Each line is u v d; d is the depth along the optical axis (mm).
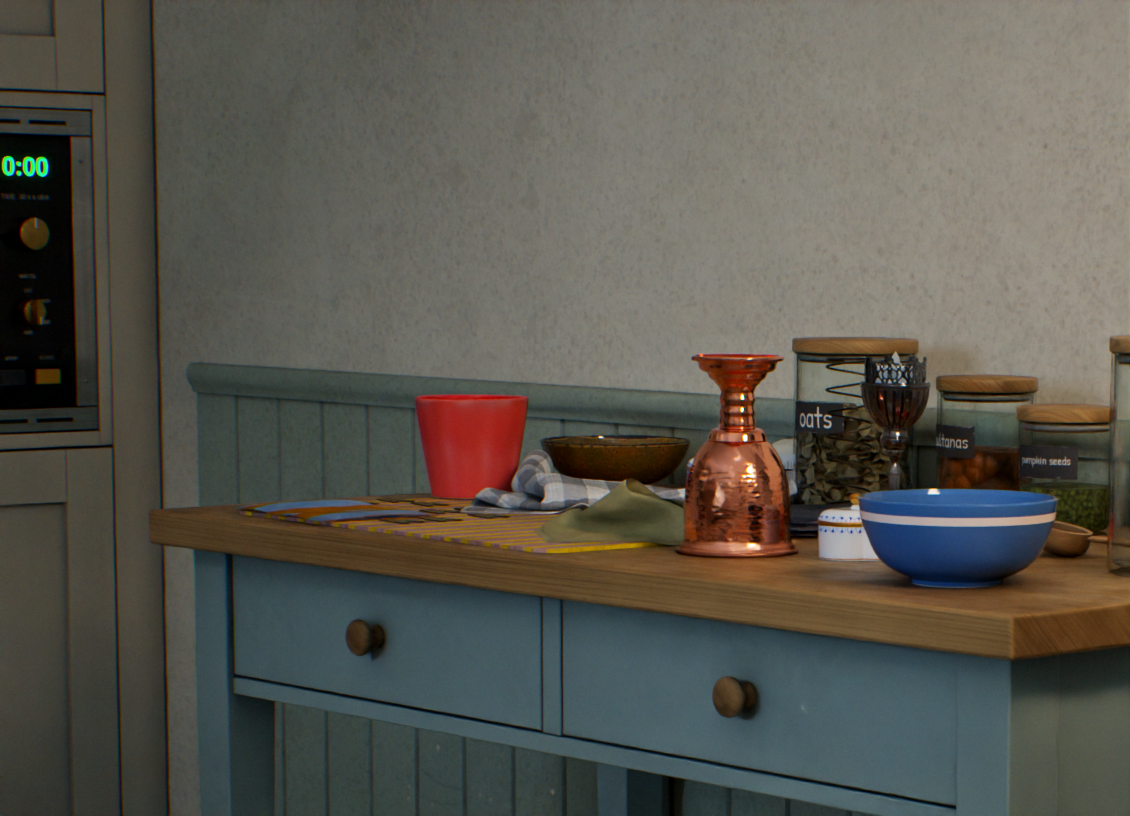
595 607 2566
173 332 4000
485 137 3525
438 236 3600
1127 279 2885
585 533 2712
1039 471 2746
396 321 3669
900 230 3083
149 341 4010
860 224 3121
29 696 3947
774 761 2430
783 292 3207
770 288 3220
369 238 3692
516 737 2653
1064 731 2295
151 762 4070
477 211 3546
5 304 3869
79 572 3971
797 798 2415
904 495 2444
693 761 2498
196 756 4044
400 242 3651
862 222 3119
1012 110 2967
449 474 3044
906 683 2322
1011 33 2960
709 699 2477
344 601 2811
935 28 3028
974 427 2835
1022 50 2952
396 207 3651
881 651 2337
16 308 3880
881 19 3077
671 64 3297
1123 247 2885
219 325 3926
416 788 3706
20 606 3927
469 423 3027
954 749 2293
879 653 2339
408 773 3713
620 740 2557
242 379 3866
